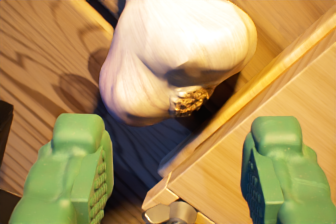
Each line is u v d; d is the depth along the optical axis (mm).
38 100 380
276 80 304
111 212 413
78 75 365
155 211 330
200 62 284
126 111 299
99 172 230
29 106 383
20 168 410
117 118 306
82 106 375
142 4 297
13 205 412
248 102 330
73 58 360
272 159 230
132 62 294
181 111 306
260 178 222
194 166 326
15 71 372
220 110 343
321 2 313
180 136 372
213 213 339
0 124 334
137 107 298
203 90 303
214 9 293
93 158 231
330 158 306
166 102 302
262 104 300
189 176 330
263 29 327
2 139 342
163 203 343
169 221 334
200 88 300
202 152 324
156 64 288
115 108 302
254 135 236
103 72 307
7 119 337
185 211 334
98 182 227
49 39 356
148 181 394
